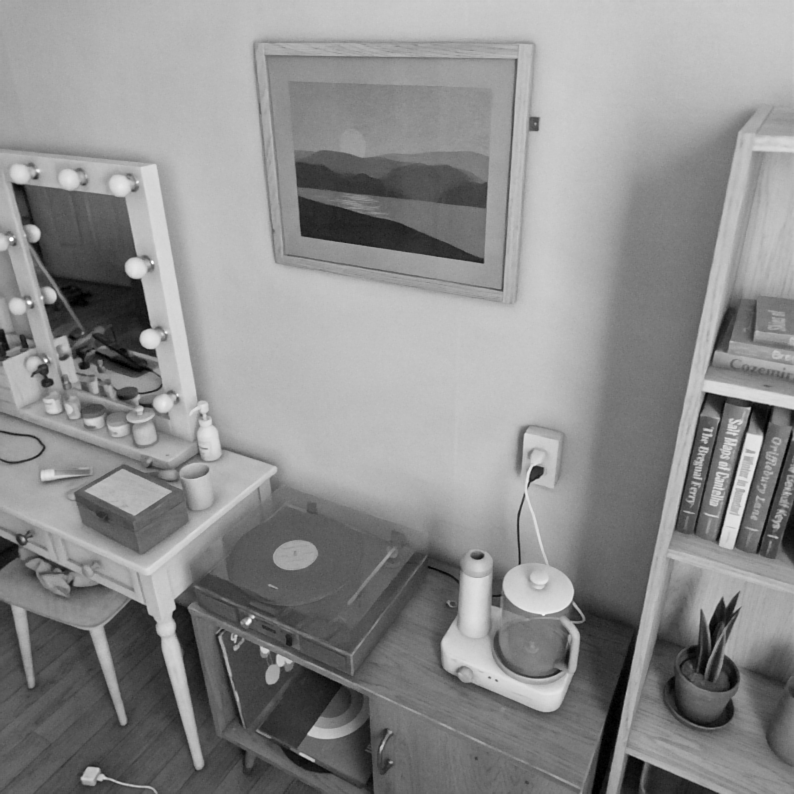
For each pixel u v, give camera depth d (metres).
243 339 1.743
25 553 1.955
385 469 1.695
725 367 0.924
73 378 2.040
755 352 0.898
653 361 1.256
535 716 1.312
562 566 1.557
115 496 1.575
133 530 1.504
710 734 1.267
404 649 1.457
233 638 1.689
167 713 2.047
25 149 1.837
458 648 1.378
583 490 1.445
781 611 1.303
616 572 1.492
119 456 1.890
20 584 1.904
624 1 1.043
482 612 1.375
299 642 1.421
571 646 1.239
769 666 1.365
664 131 1.090
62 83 1.671
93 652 2.251
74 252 1.792
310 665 1.432
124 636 2.308
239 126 1.476
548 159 1.195
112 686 1.954
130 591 1.608
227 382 1.841
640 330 1.243
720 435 0.974
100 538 1.588
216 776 1.873
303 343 1.650
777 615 1.310
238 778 1.867
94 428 1.943
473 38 1.170
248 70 1.407
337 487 1.806
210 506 1.687
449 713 1.321
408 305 1.461
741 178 0.779
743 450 0.958
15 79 1.742
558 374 1.359
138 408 1.832
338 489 1.807
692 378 0.902
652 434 1.317
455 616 1.535
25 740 1.977
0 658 2.236
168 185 1.645
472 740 1.276
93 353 1.939
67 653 2.249
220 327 1.765
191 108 1.517
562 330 1.316
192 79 1.483
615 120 1.118
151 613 1.612
